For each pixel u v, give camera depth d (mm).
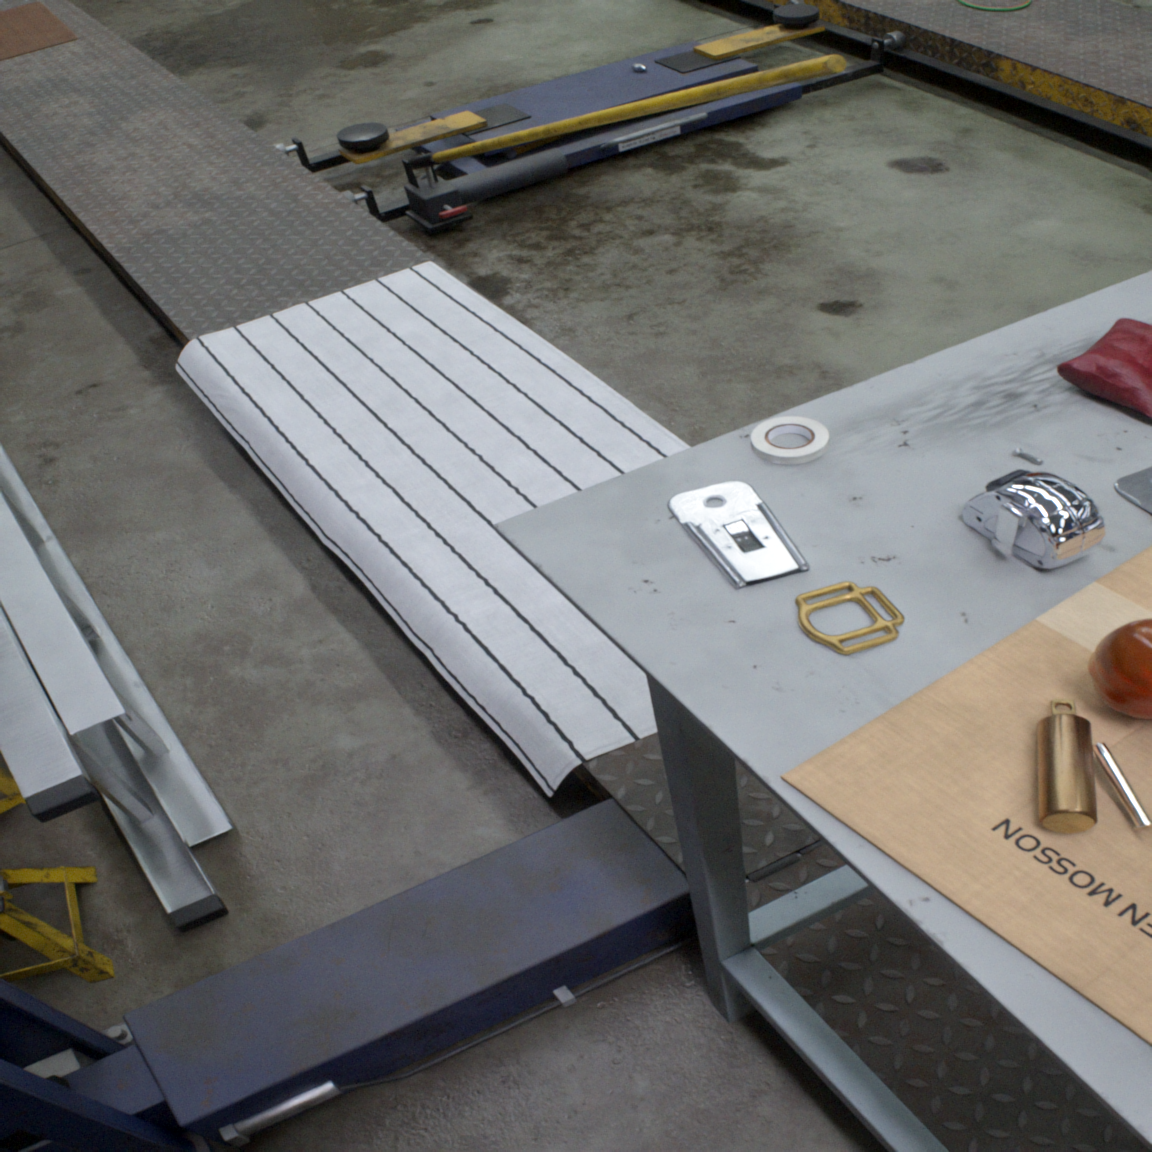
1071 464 787
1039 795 595
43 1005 1235
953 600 716
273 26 3909
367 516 1867
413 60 3558
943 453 807
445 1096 1395
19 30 3708
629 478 820
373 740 1779
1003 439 811
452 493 1891
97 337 2633
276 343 2239
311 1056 1283
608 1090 1381
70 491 2261
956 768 630
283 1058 1284
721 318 2436
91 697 1410
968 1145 1235
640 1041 1420
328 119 3315
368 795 1711
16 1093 1023
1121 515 750
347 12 3927
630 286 2551
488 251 2711
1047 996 542
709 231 2678
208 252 2514
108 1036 1470
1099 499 762
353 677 1868
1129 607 693
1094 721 641
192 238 2566
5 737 1345
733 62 3036
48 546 2112
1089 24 2925
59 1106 1079
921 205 2674
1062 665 669
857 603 722
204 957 1554
